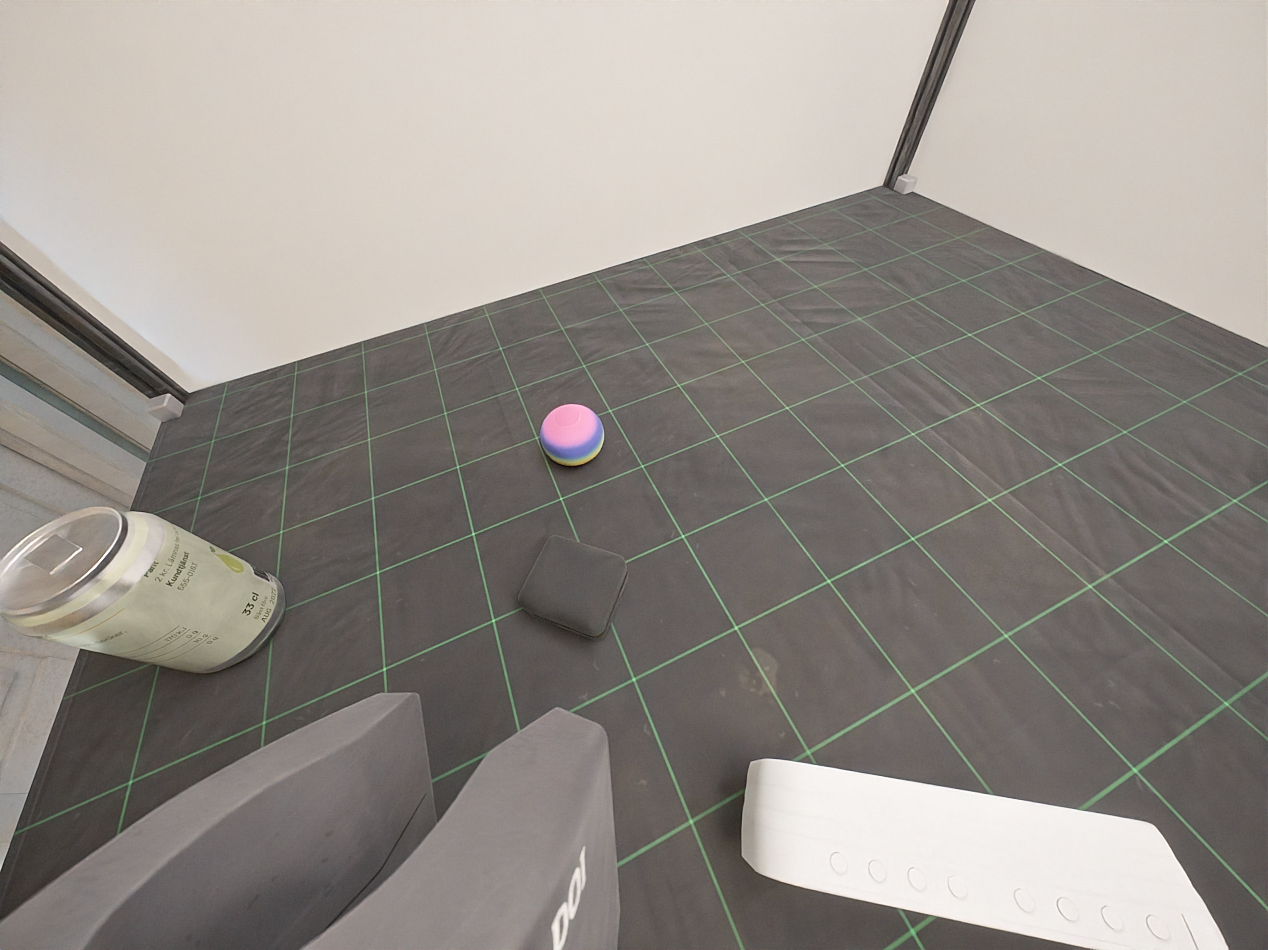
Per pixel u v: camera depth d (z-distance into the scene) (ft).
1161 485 1.001
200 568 0.776
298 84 1.079
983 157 1.698
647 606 0.920
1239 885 0.614
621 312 1.585
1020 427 1.133
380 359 1.521
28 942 0.203
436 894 0.215
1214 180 1.216
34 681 2.840
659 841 0.690
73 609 0.637
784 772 0.563
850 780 0.546
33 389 3.246
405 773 0.404
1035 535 0.951
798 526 1.007
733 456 1.145
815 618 0.879
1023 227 1.661
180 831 0.256
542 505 1.096
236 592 0.837
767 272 1.675
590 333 1.522
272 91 1.070
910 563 0.934
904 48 1.630
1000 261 1.602
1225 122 1.166
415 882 0.221
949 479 1.053
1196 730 0.724
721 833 0.690
